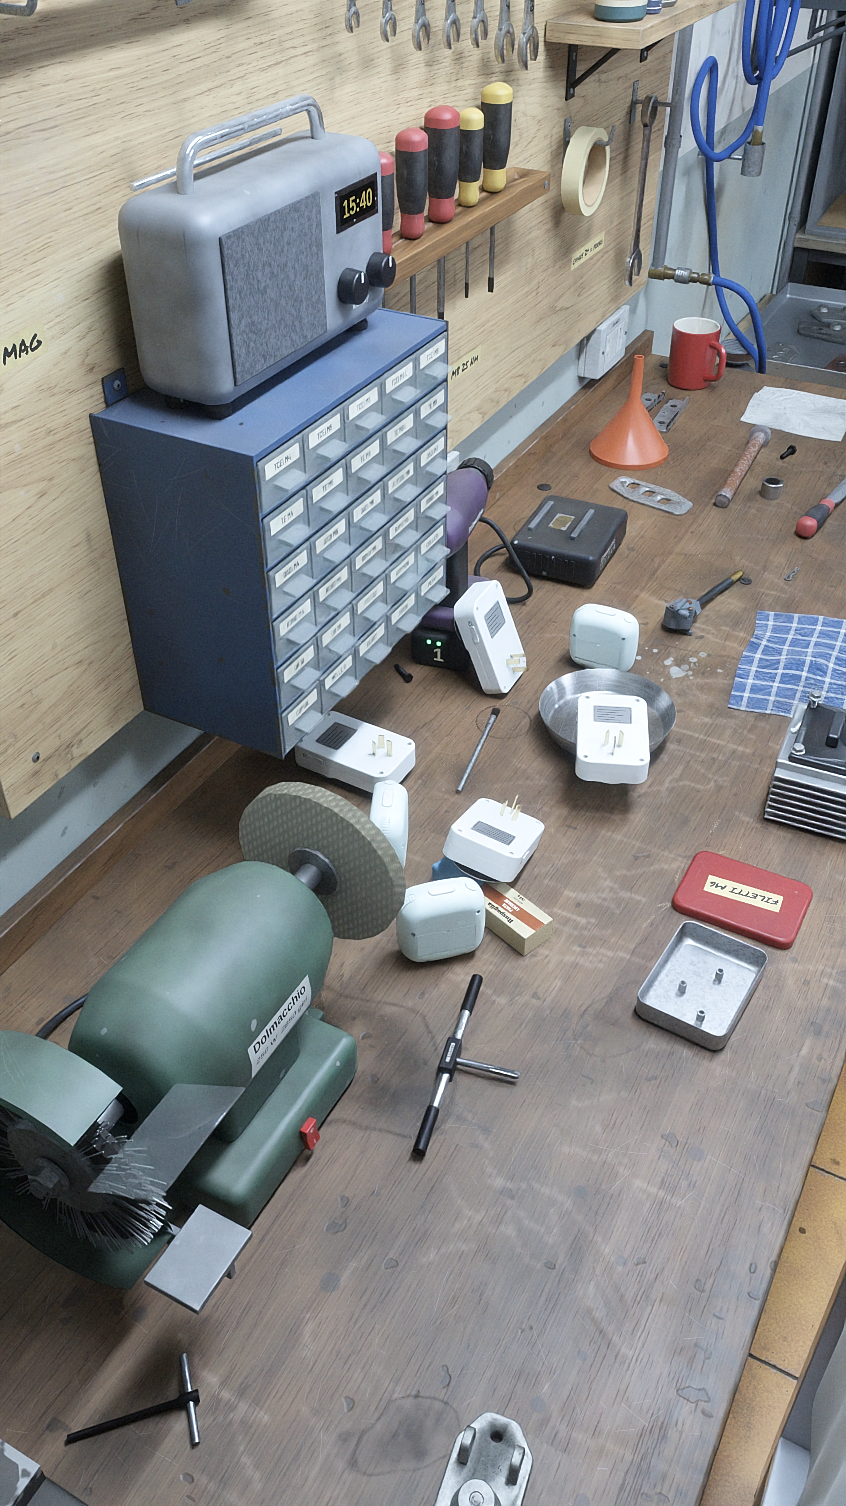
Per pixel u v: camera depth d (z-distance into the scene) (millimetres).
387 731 1306
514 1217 914
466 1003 1052
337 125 1146
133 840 1216
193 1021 810
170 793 1249
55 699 1033
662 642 1501
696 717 1385
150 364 942
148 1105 807
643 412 1850
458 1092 999
